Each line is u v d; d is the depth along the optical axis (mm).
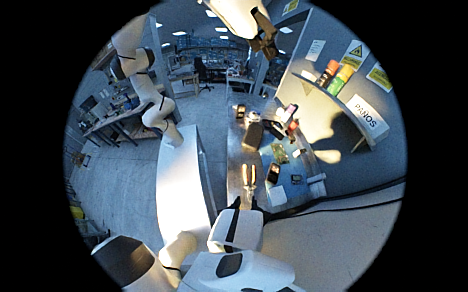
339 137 286
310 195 400
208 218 445
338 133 289
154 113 323
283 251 102
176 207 436
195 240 352
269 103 865
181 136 649
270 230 228
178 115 1581
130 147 1192
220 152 1462
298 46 296
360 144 135
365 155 134
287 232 181
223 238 97
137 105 589
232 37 2451
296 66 451
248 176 417
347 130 226
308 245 89
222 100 2355
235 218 141
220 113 1989
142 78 169
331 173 345
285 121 690
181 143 656
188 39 1308
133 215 663
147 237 585
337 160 307
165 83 861
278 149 521
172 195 467
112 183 716
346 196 217
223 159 1408
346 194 218
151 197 910
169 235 332
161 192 456
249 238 95
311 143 520
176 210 427
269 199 371
